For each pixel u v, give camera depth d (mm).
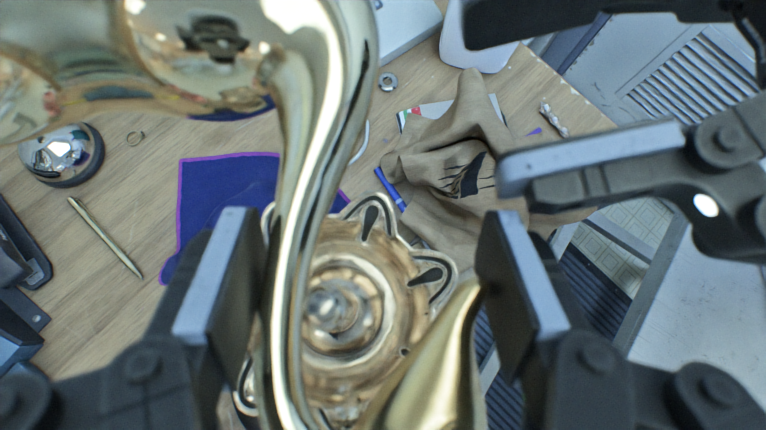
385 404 89
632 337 568
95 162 467
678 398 64
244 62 106
